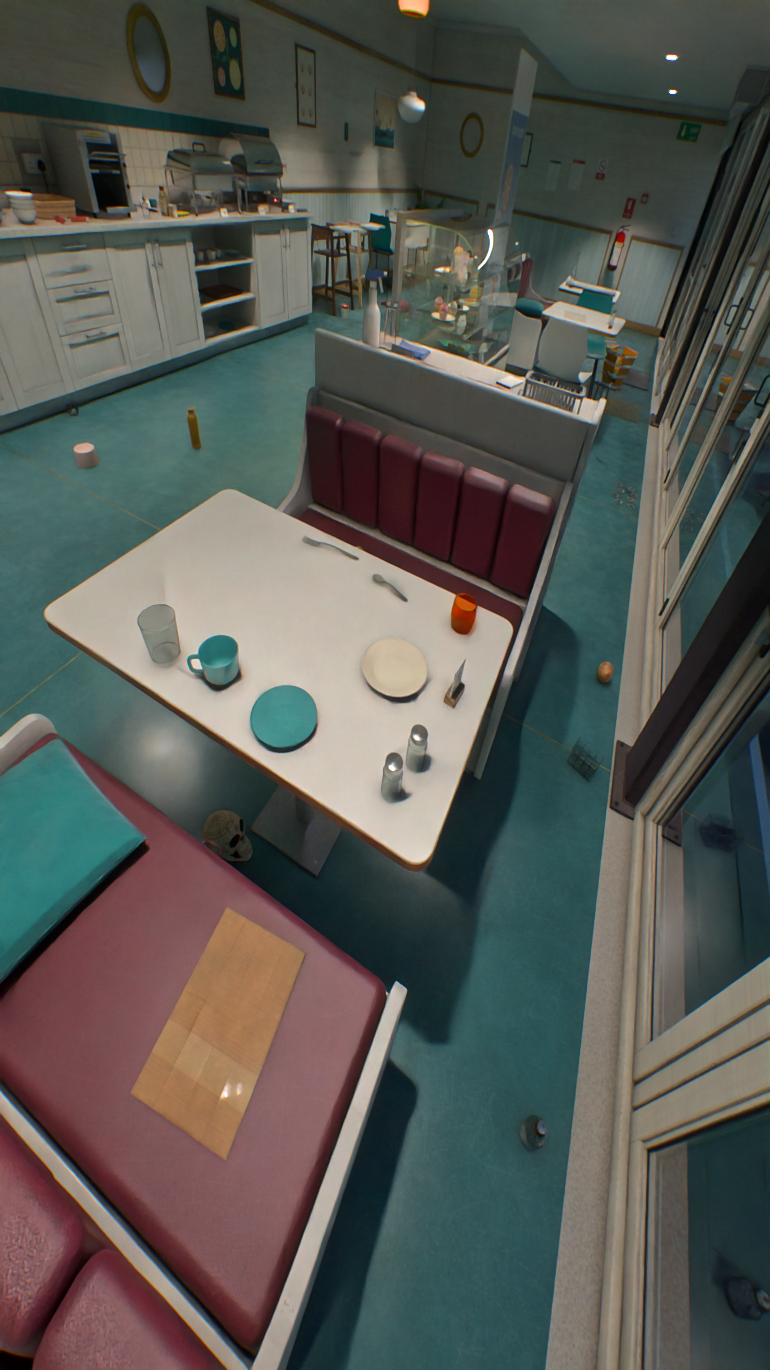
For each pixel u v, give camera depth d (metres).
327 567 1.351
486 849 1.707
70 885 0.933
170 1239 0.716
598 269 7.913
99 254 3.388
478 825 1.764
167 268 3.905
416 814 0.888
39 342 3.210
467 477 1.701
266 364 4.726
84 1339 0.431
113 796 1.149
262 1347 0.578
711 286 4.271
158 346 4.037
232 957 0.958
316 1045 0.887
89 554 2.496
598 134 7.155
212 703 0.995
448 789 0.932
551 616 2.641
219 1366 0.511
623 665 2.450
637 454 4.389
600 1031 1.387
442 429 1.842
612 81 6.011
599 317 4.266
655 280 7.639
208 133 4.468
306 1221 0.761
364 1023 0.919
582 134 7.237
